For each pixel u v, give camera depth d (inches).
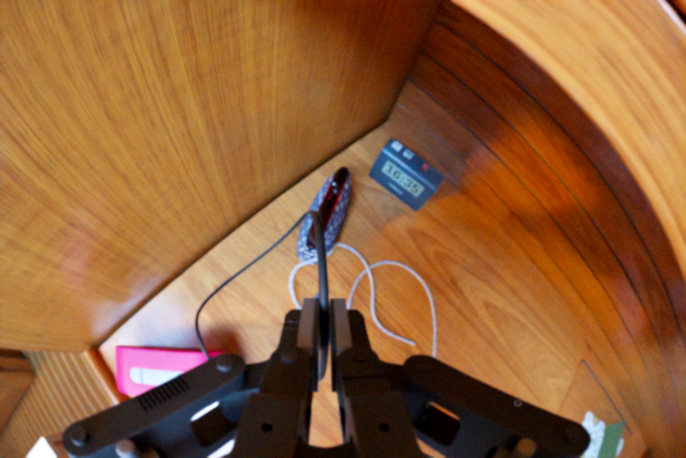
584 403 14.10
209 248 13.52
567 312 16.23
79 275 6.45
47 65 2.43
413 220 16.45
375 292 14.26
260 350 11.95
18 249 3.72
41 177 3.64
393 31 10.55
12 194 3.04
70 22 2.30
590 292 14.38
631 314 11.90
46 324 5.77
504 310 15.29
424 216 16.73
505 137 13.97
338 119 13.88
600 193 10.95
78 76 3.19
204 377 2.44
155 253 9.74
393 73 14.14
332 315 4.04
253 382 2.72
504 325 14.88
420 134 18.65
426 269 15.35
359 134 17.86
